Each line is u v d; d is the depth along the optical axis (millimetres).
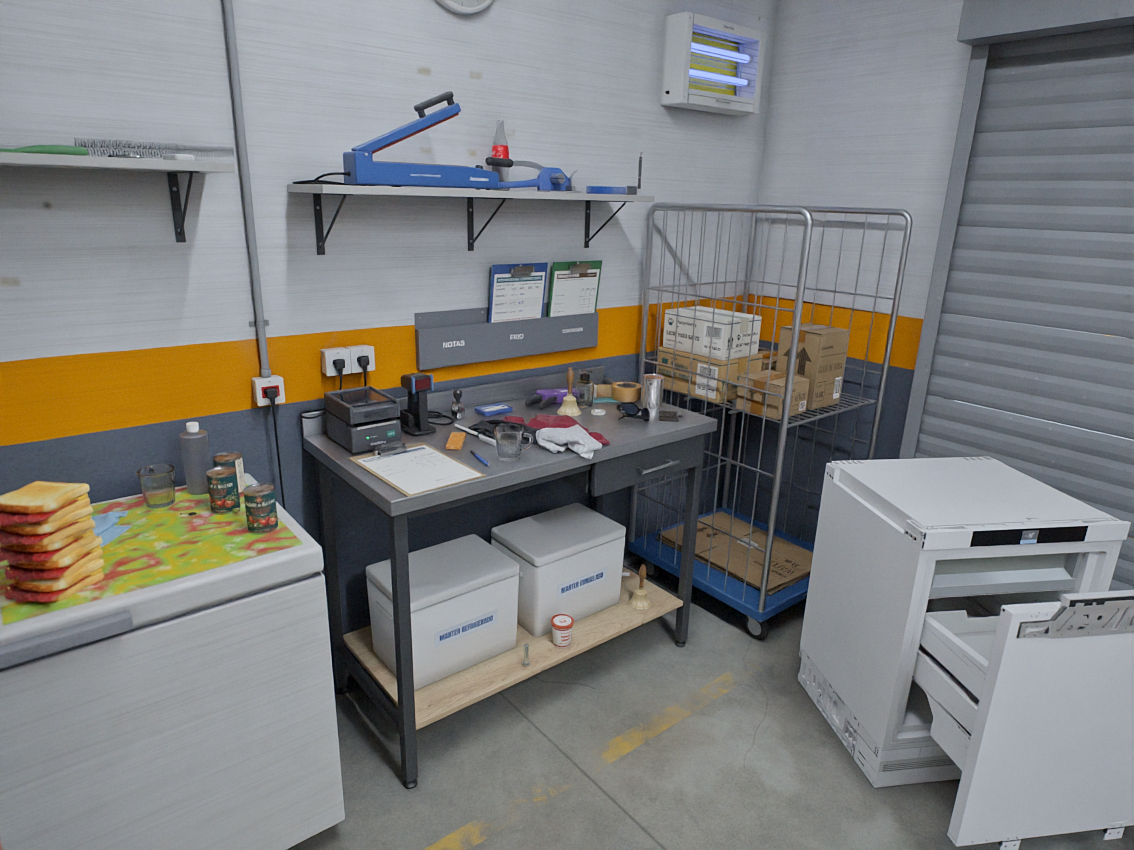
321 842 1853
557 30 2362
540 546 2380
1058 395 2385
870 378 2939
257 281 1950
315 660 1663
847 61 2793
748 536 3198
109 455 1855
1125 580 2310
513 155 2377
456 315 2391
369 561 2423
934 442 2724
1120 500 2289
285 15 1854
